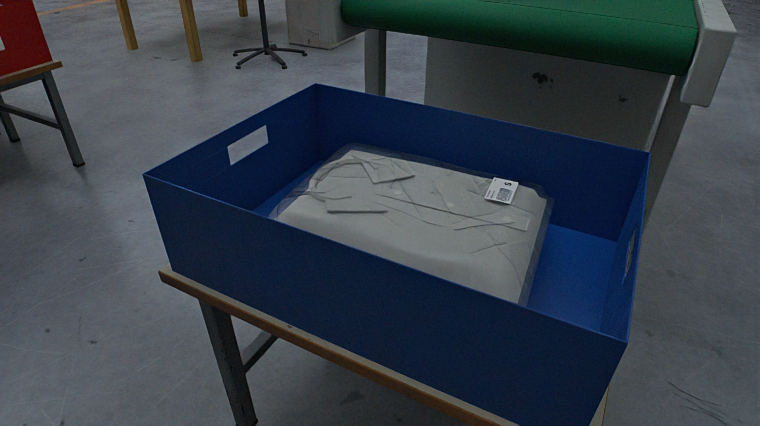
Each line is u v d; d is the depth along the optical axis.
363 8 0.879
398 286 0.463
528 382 0.445
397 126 0.822
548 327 0.400
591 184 0.710
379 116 0.829
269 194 0.827
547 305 0.623
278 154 0.819
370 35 1.081
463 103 1.403
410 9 0.840
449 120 0.769
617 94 1.189
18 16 1.443
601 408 0.499
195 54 2.839
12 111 1.819
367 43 1.095
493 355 0.449
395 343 0.511
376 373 0.539
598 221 0.734
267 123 0.769
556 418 0.452
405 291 0.462
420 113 0.788
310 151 0.905
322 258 0.497
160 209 0.603
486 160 0.774
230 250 0.573
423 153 0.825
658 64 0.702
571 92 1.241
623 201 0.699
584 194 0.723
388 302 0.482
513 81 1.300
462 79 1.367
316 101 0.877
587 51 0.739
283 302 0.575
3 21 1.410
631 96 1.176
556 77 1.240
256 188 0.791
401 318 0.485
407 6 0.842
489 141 0.754
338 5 0.898
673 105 0.860
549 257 0.705
